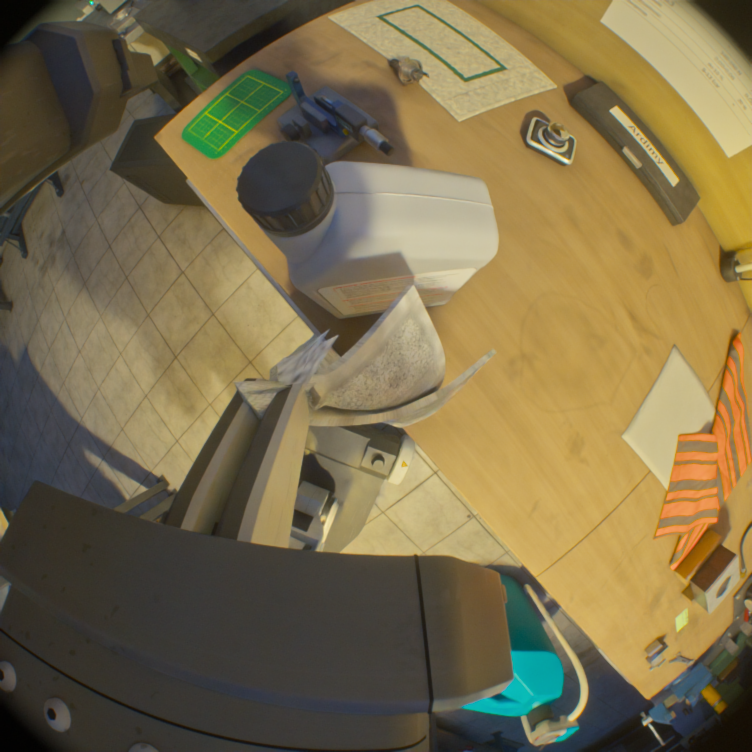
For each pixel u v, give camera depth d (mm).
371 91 346
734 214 251
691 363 341
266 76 349
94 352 1375
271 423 82
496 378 367
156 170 873
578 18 216
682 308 337
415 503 1308
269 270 375
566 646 777
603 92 288
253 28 362
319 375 112
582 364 357
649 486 360
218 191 372
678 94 197
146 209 1295
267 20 360
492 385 368
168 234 1296
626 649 383
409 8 319
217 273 1292
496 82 327
